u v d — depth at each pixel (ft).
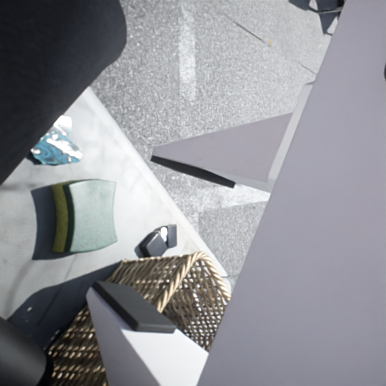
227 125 7.146
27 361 1.256
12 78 0.970
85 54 1.191
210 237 6.576
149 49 5.384
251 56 8.045
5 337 1.196
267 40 8.743
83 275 1.707
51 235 1.578
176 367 0.272
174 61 5.853
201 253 1.808
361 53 0.164
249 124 0.290
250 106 7.953
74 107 1.687
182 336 0.333
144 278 1.721
